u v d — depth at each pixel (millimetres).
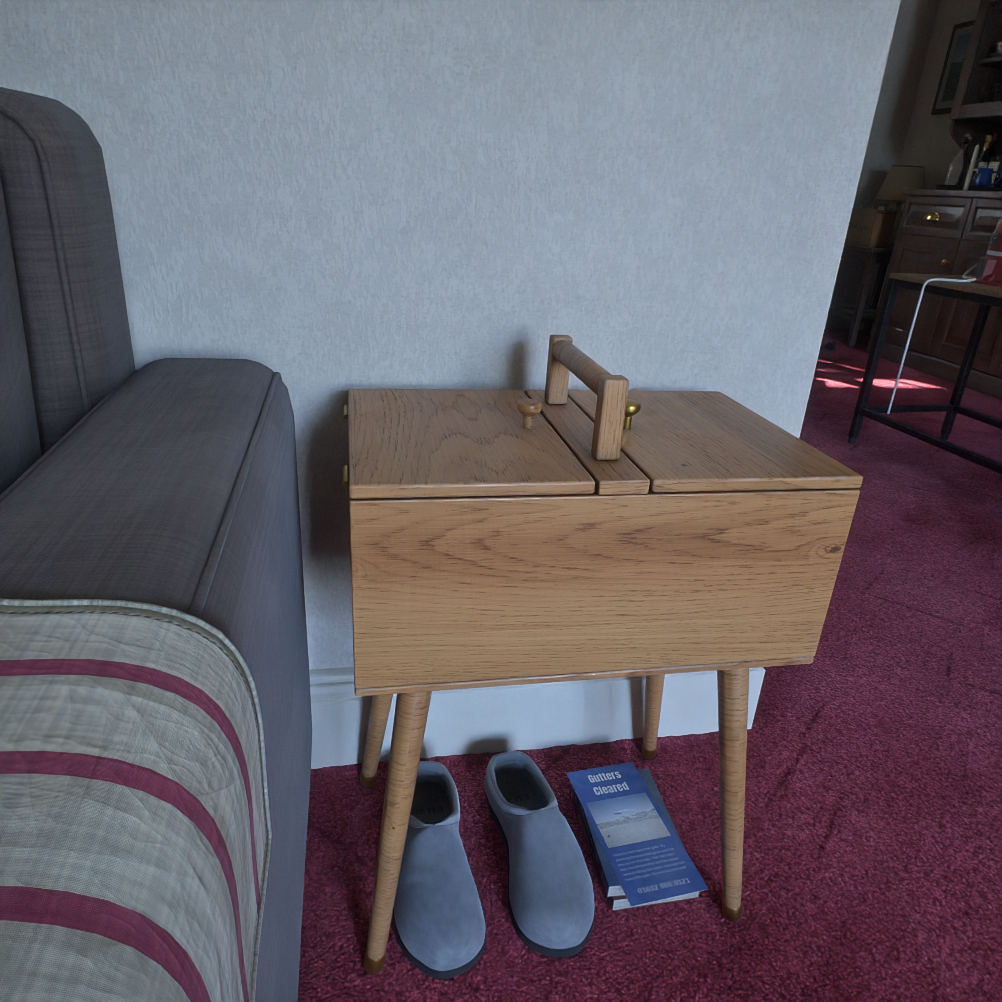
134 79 693
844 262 4745
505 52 741
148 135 713
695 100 793
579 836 964
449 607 617
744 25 773
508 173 788
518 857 868
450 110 753
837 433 2711
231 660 330
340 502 904
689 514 625
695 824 994
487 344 859
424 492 571
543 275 839
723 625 681
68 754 239
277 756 518
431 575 602
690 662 692
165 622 316
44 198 555
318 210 768
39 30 665
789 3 772
